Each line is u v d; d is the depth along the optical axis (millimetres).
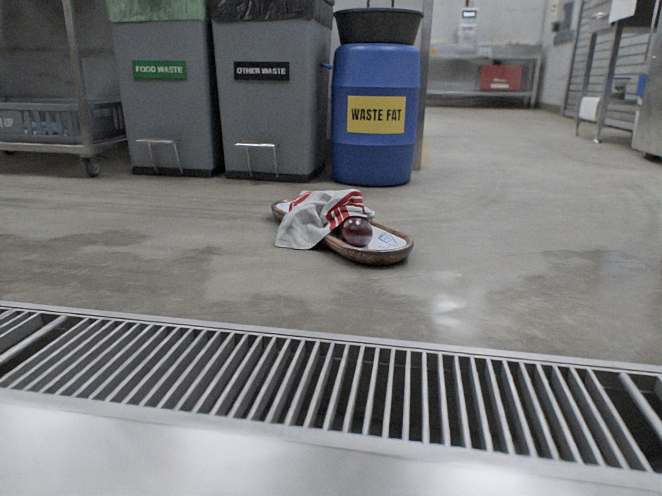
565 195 1658
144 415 541
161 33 1680
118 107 2121
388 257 969
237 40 1647
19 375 628
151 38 1691
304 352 707
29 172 1892
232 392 603
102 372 623
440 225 1284
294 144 1731
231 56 1670
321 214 1131
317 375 718
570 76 5623
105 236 1148
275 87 1675
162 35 1682
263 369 656
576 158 2500
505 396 677
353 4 1927
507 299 850
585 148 2902
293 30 1599
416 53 1645
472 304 828
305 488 197
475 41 6864
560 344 706
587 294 876
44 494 192
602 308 822
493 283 917
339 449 218
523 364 655
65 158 2228
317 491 195
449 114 5818
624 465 483
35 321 765
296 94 1669
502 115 5805
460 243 1143
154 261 997
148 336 731
